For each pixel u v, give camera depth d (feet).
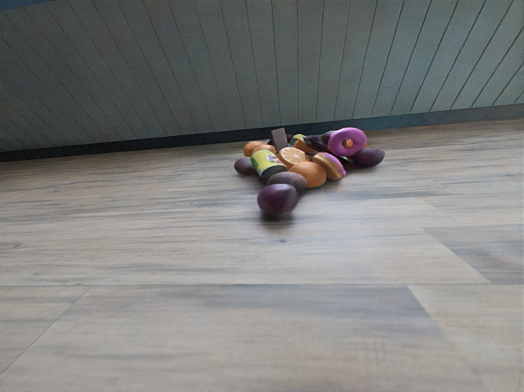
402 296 0.527
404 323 0.464
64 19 2.500
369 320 0.478
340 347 0.431
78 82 3.062
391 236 0.760
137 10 2.414
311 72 2.853
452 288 0.535
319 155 1.254
